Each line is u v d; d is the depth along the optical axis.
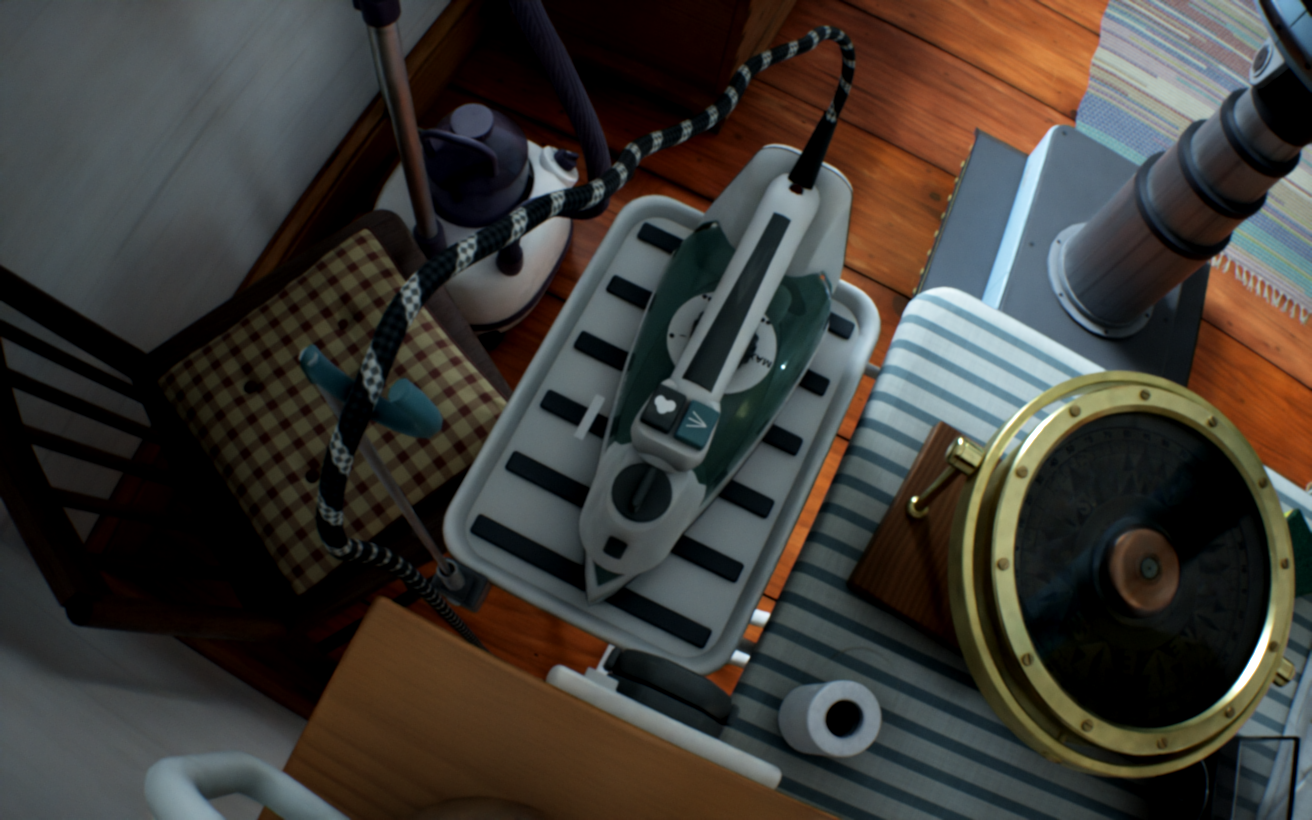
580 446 0.665
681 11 1.477
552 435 0.666
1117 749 0.469
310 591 0.971
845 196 0.595
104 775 0.478
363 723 0.285
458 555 0.625
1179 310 1.560
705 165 1.710
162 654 1.035
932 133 1.777
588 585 0.615
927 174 1.747
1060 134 1.516
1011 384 0.688
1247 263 1.764
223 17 1.025
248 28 1.086
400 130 1.072
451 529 0.629
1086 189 1.487
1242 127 0.985
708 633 0.630
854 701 0.538
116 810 0.435
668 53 1.589
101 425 1.189
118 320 1.126
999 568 0.494
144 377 1.039
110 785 0.468
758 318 0.548
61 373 1.050
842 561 0.639
